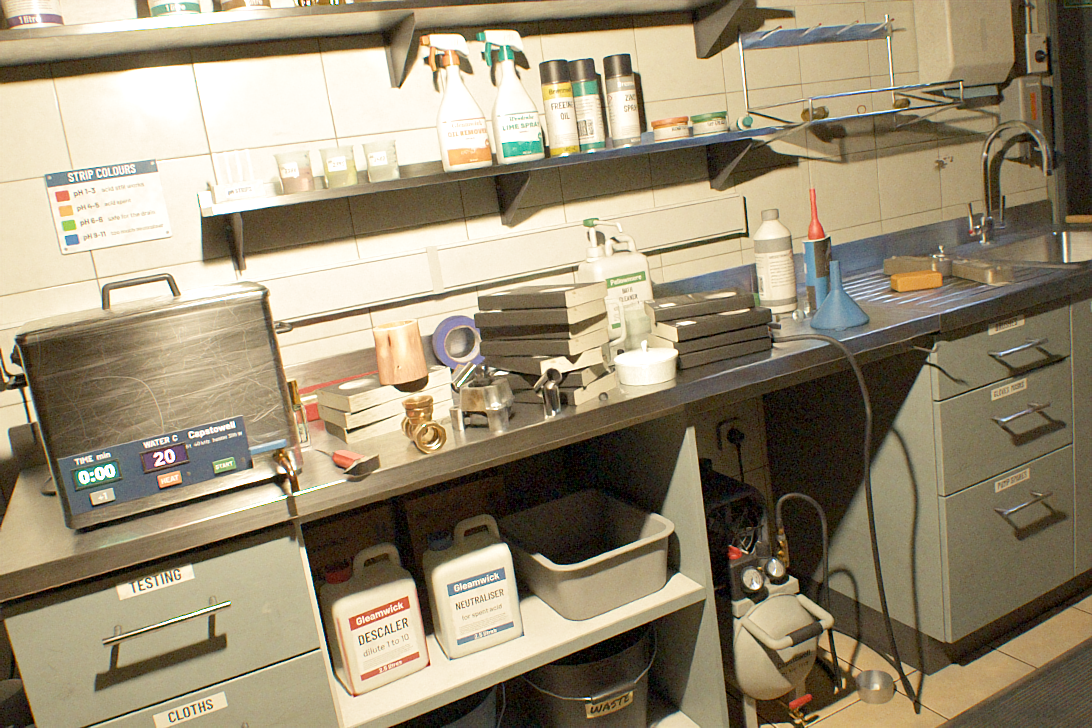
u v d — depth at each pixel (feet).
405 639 5.084
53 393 3.962
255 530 4.343
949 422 6.387
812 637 6.123
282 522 4.397
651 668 6.598
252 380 4.349
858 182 8.328
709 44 7.230
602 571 5.425
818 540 7.829
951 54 8.123
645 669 5.785
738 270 7.762
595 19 6.925
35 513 4.539
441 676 5.084
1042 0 9.237
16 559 3.904
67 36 4.738
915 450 6.600
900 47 8.372
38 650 3.905
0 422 5.432
